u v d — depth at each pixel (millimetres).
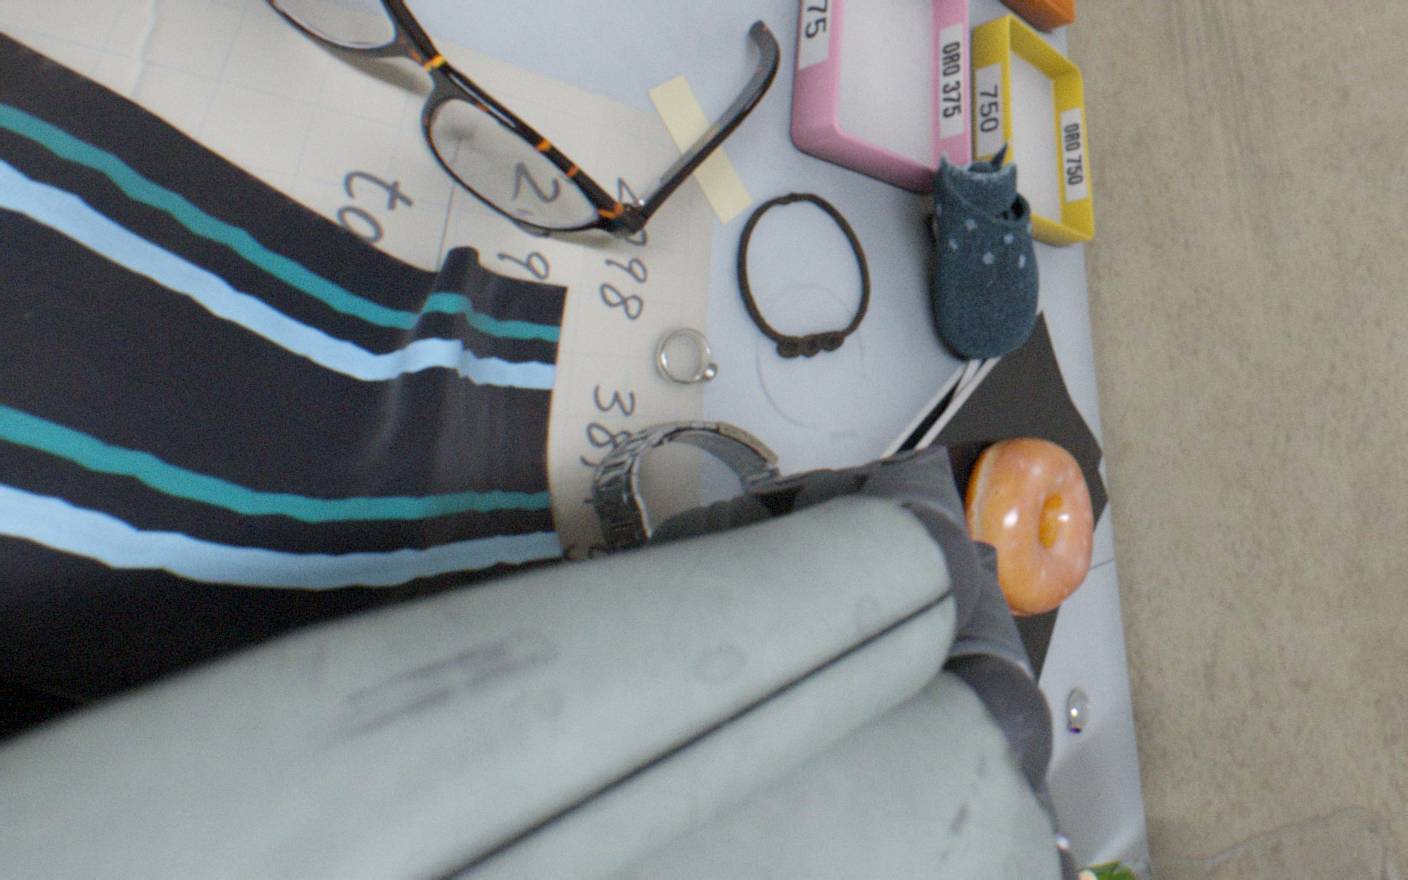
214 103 158
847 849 50
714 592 54
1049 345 475
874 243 382
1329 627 476
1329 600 481
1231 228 582
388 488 157
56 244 125
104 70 142
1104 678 465
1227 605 500
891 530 68
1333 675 466
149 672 117
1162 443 550
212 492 139
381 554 151
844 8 393
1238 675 484
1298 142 584
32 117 128
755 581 56
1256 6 630
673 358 262
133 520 127
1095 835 408
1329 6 609
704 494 258
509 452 199
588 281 239
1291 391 532
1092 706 444
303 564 143
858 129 383
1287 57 608
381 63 194
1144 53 652
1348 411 515
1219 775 467
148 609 122
